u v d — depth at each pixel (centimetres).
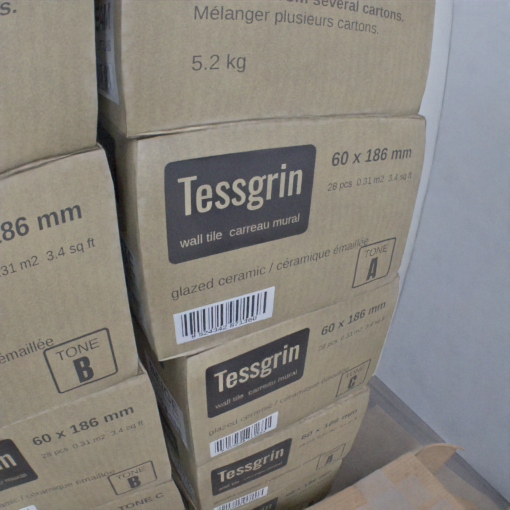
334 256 27.6
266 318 27.4
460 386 60.2
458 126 50.1
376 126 23.9
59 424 21.9
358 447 65.0
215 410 29.5
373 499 44.4
